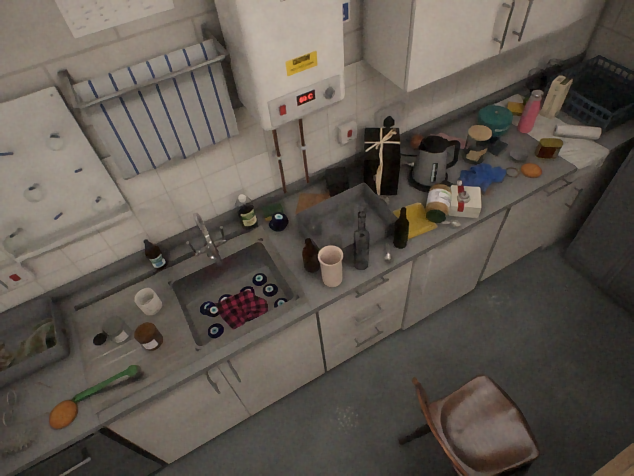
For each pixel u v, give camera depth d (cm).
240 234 208.5
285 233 192.7
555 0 165.0
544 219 242.9
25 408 152.2
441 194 183.9
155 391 152.4
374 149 190.2
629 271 238.3
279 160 183.8
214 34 139.5
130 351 162.3
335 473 212.0
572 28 231.8
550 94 219.2
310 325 185.4
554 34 227.5
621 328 246.6
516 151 213.0
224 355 158.9
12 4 109.1
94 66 128.2
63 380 157.6
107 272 182.6
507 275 273.9
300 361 206.3
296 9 120.9
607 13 233.2
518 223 226.8
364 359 246.8
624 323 248.3
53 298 177.5
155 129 142.0
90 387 154.9
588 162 206.2
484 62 214.5
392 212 182.5
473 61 165.2
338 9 127.5
